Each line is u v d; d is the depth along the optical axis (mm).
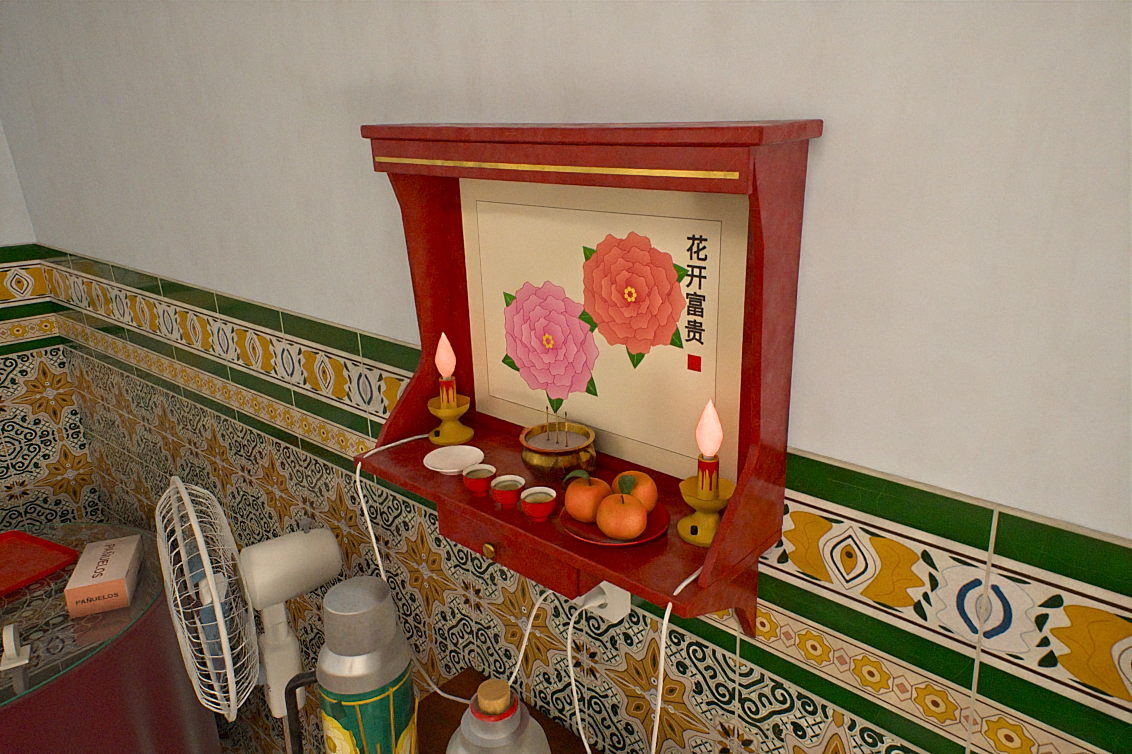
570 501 1006
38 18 2143
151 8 1766
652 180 869
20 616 2023
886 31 810
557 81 1094
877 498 930
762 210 828
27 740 1759
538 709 1486
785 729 1110
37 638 1937
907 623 948
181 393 2213
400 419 1304
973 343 828
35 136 2390
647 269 1042
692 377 1038
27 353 2668
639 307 1067
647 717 1291
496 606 1494
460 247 1279
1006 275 793
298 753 1227
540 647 1435
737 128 784
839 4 832
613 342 1113
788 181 856
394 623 1188
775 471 974
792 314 926
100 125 2096
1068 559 818
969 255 810
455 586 1569
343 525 1809
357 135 1419
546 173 968
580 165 930
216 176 1788
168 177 1938
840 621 1006
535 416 1263
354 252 1521
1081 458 794
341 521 1811
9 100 2433
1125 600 797
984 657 900
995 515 850
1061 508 817
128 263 2229
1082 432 788
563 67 1081
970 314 823
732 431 1019
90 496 2884
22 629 1974
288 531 2002
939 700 948
